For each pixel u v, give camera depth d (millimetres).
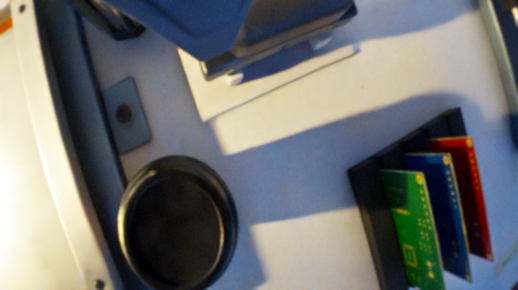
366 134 275
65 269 204
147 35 249
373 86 276
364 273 274
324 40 240
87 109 223
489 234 208
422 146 261
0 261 195
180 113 253
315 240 267
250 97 256
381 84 277
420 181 201
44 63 188
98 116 225
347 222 272
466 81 293
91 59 239
